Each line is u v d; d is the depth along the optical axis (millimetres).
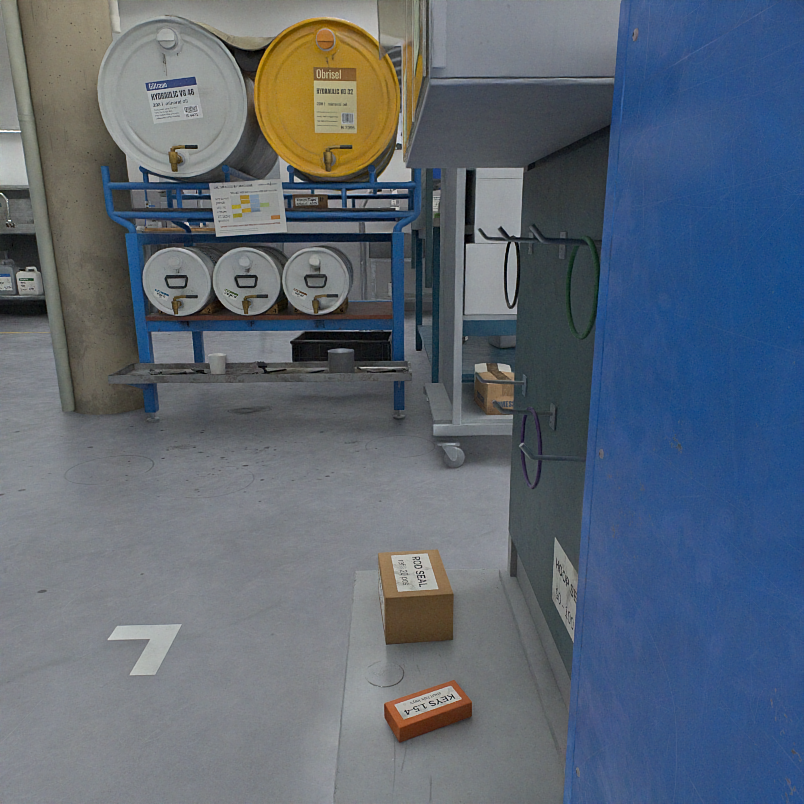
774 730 252
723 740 290
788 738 243
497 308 2218
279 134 2602
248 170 3074
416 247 4527
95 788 1002
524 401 1029
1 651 1332
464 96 504
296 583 1577
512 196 2126
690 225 315
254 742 1087
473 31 460
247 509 2003
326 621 1421
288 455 2492
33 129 2766
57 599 1518
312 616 1440
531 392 978
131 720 1139
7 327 6022
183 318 2820
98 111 2812
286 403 3263
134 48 2515
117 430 2826
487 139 733
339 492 2131
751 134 263
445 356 2750
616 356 421
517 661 992
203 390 3546
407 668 977
